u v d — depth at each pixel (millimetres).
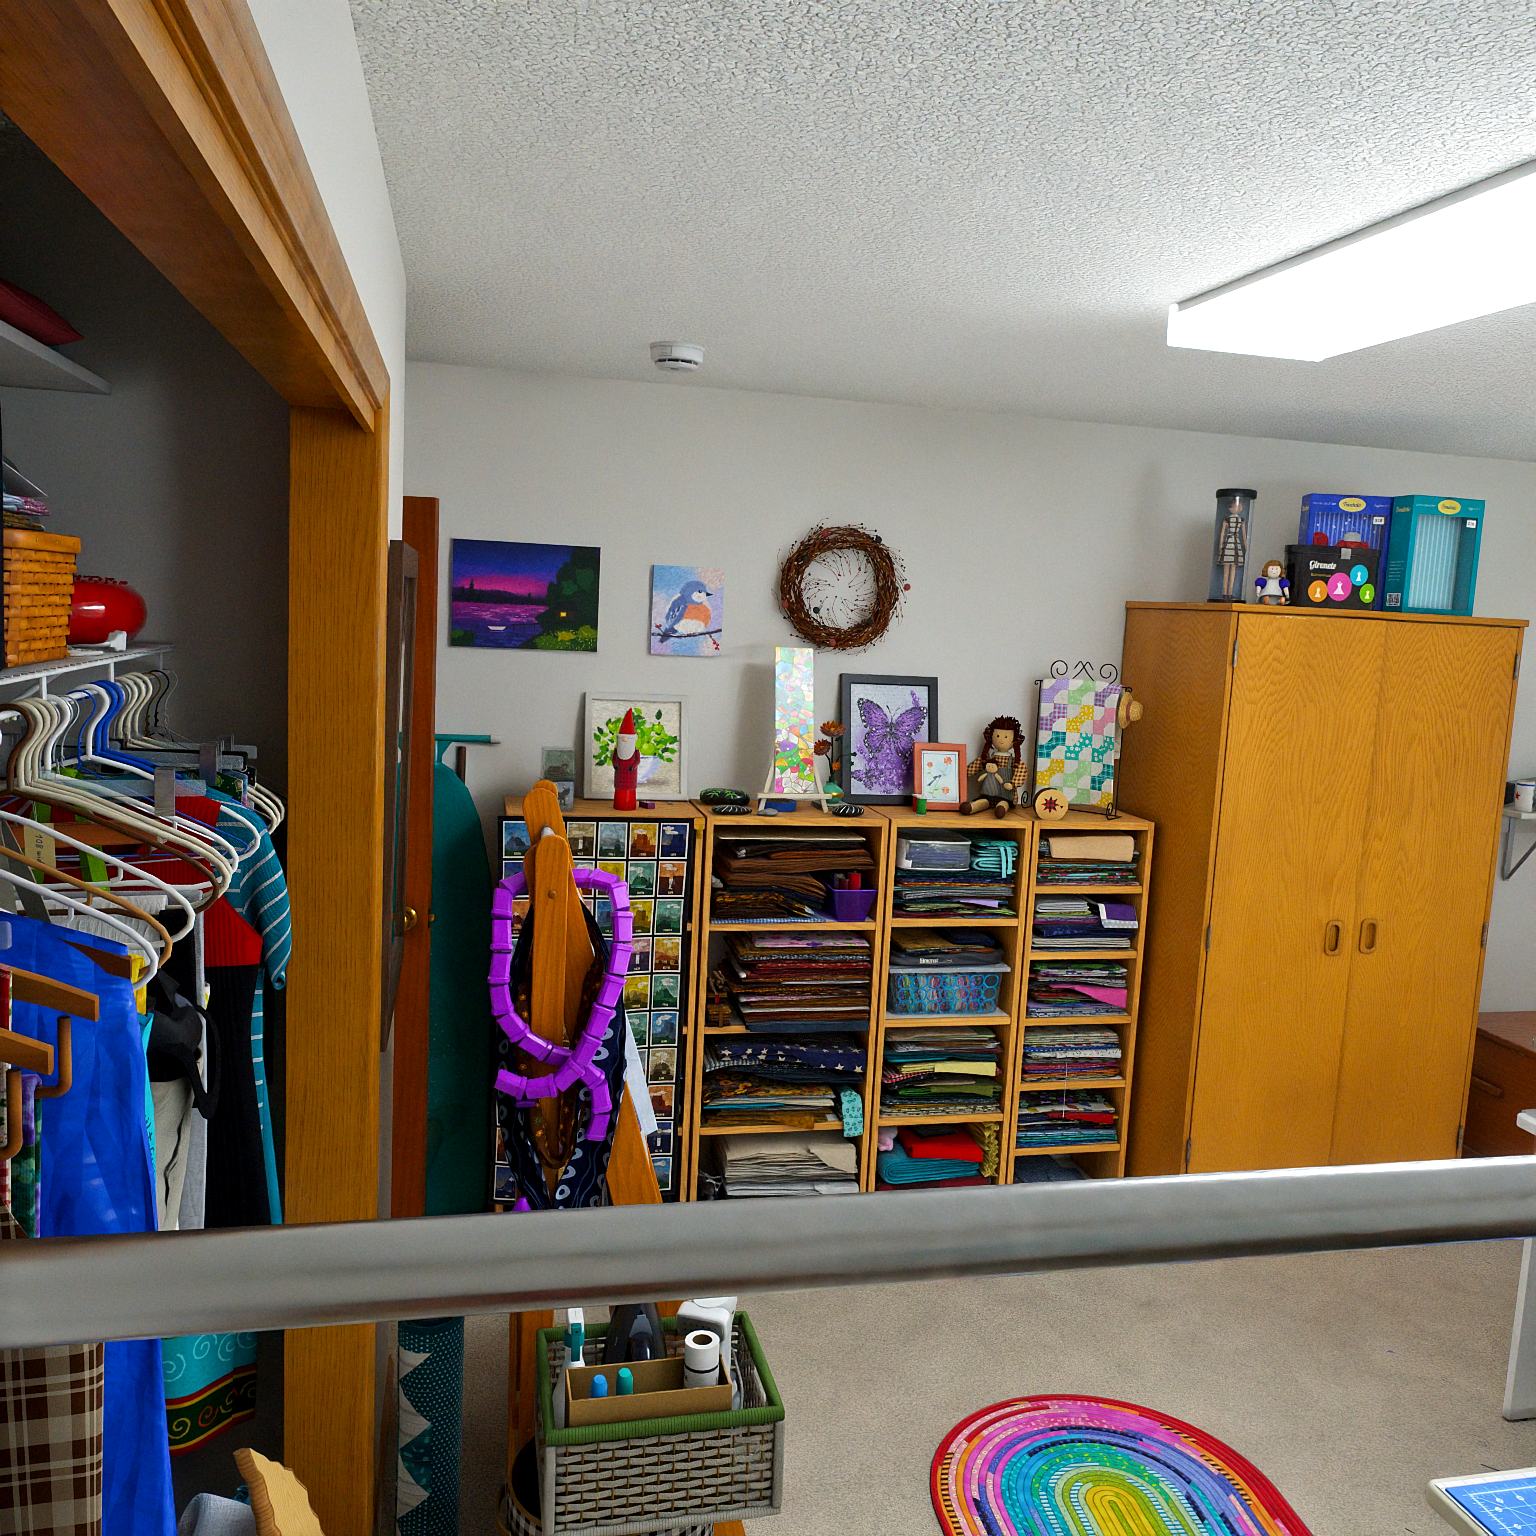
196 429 2113
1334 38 1373
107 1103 1051
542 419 3723
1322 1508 2727
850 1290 3502
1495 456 4391
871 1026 3818
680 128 1734
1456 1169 160
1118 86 1525
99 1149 1048
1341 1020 3840
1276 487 4271
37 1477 862
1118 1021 4000
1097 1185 150
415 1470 2358
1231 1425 2995
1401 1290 3655
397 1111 3562
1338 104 1544
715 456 3847
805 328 2938
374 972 2054
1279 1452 2906
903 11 1363
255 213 873
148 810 1583
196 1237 128
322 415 1926
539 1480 2092
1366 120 1587
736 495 3876
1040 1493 2717
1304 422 3888
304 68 1074
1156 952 3963
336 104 1316
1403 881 3850
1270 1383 3170
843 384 3645
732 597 3913
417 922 3497
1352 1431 2996
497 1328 3234
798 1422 2924
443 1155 3763
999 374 3373
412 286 2727
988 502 4055
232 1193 1813
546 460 3740
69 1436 866
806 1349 3213
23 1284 121
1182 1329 3393
